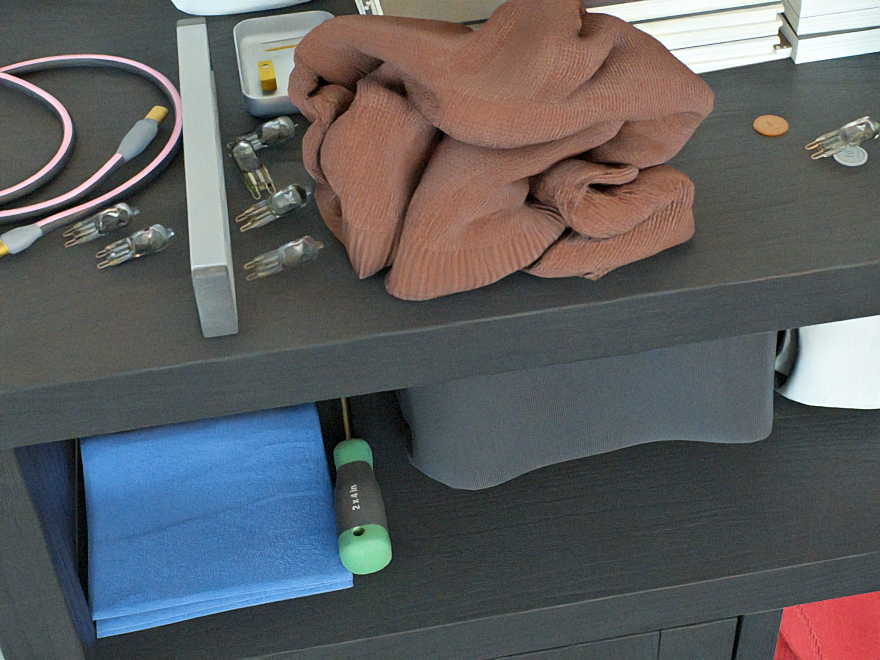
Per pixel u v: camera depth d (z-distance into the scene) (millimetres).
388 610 937
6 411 724
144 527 982
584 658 979
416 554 967
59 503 941
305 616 936
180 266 776
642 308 752
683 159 825
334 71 776
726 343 893
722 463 1013
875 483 996
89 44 930
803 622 1116
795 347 1019
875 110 851
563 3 746
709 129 844
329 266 772
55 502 927
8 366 727
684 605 957
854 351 996
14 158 848
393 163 735
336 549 966
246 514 989
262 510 991
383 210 733
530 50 725
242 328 740
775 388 1038
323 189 782
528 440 911
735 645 1007
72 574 876
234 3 940
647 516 983
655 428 936
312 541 970
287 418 1034
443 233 720
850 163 815
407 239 726
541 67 716
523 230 731
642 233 743
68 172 837
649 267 762
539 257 752
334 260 775
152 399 736
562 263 740
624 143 748
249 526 981
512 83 714
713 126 846
